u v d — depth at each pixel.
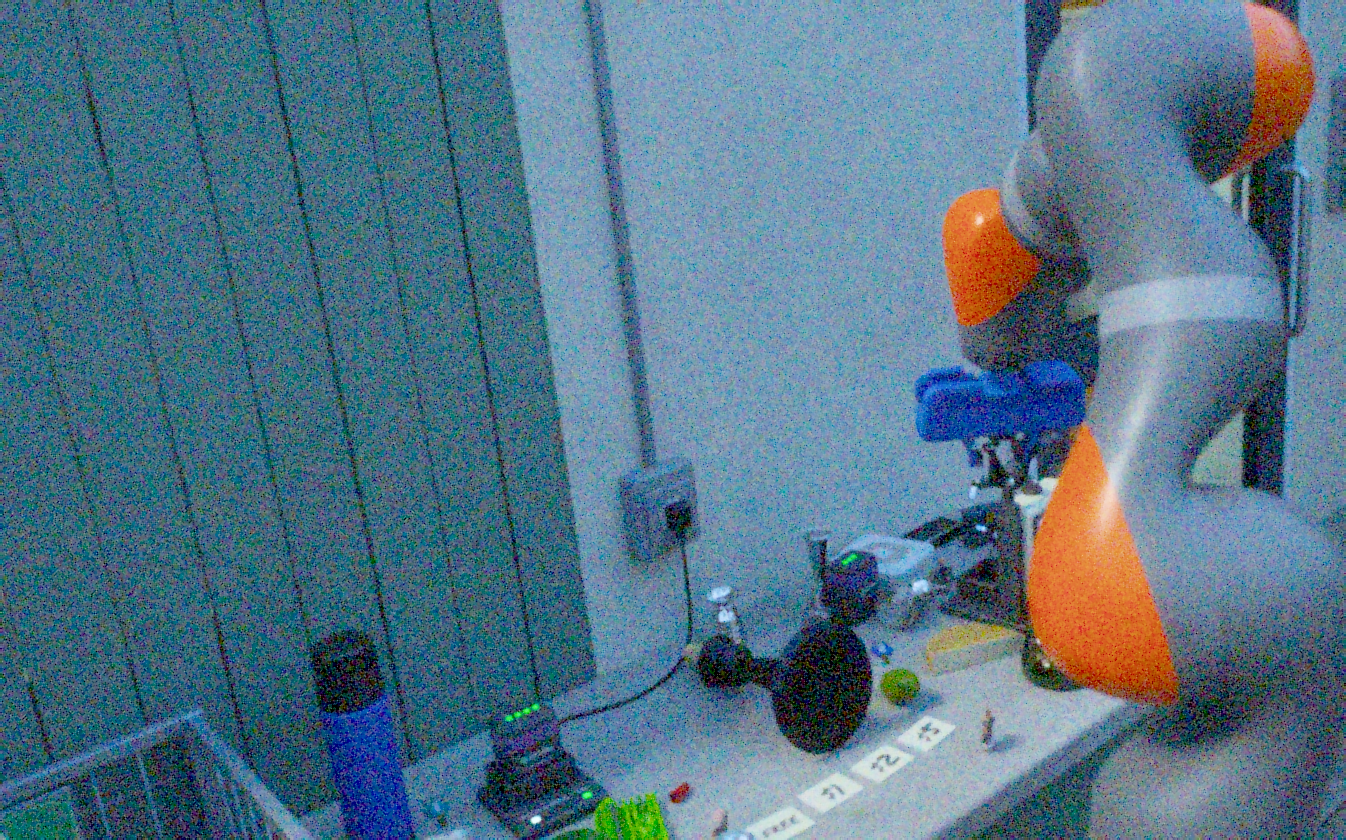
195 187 1.319
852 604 1.805
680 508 1.714
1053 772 1.465
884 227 1.984
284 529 1.451
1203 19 0.947
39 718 1.327
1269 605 0.858
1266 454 2.946
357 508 1.501
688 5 1.673
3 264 1.218
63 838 1.302
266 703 1.465
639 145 1.660
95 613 1.326
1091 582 0.907
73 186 1.249
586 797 1.442
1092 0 4.574
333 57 1.389
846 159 1.906
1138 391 0.925
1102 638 0.903
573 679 1.747
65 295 1.261
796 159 1.841
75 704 1.329
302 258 1.408
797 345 1.905
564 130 1.584
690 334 1.769
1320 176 2.874
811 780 1.455
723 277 1.790
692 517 1.763
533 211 1.575
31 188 1.226
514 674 1.687
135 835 1.365
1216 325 0.908
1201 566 0.872
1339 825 2.477
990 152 2.118
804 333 1.911
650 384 1.738
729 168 1.764
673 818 1.414
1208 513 0.895
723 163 1.755
